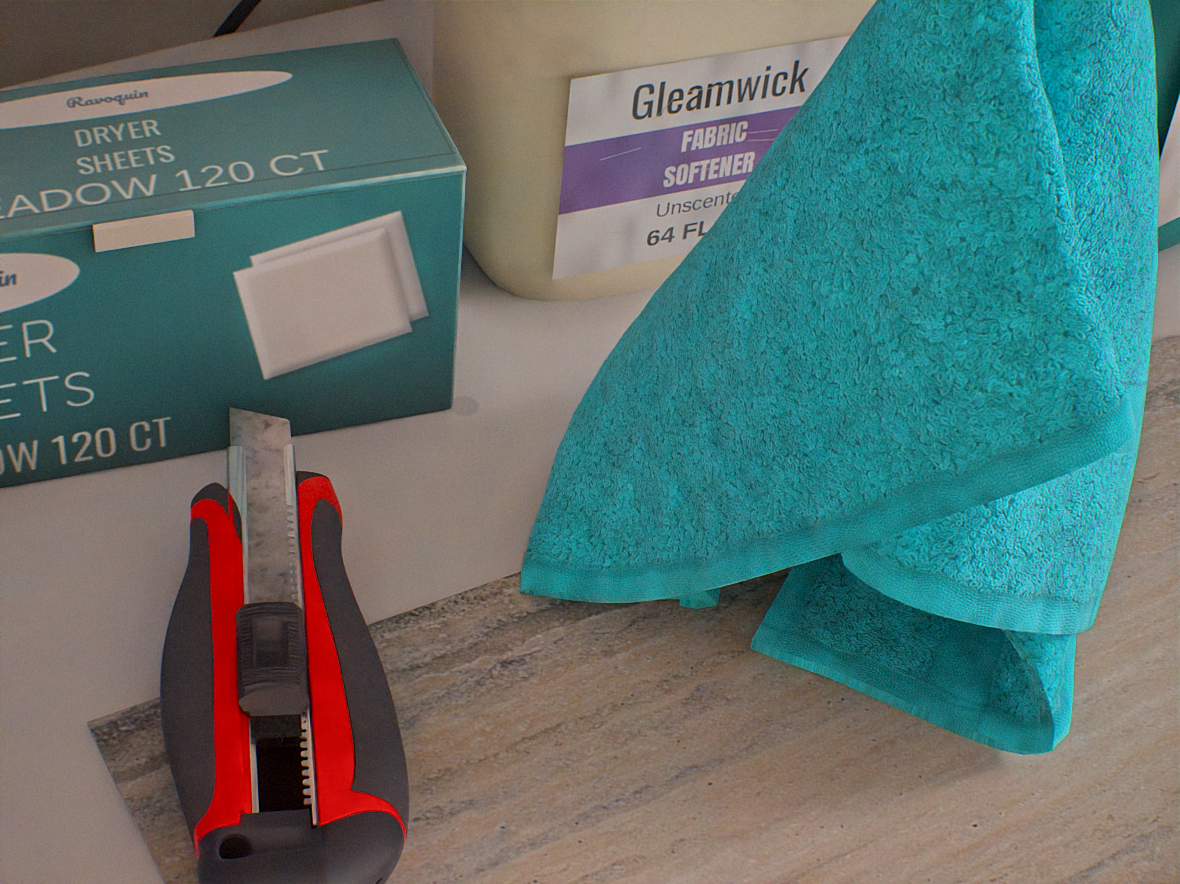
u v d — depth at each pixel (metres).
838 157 0.458
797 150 0.473
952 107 0.429
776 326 0.486
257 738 0.496
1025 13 0.421
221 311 0.574
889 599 0.576
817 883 0.505
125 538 0.580
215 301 0.571
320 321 0.589
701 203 0.671
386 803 0.486
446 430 0.626
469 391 0.641
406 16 0.812
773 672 0.558
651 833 0.513
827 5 0.636
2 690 0.534
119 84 0.589
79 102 0.580
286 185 0.556
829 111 0.460
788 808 0.522
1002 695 0.550
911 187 0.441
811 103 0.472
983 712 0.546
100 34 0.882
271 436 0.585
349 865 0.468
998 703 0.548
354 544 0.586
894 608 0.574
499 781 0.522
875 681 0.552
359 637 0.528
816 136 0.465
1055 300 0.431
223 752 0.493
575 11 0.600
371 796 0.486
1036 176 0.426
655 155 0.648
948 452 0.453
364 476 0.608
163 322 0.569
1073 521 0.500
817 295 0.472
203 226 0.551
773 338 0.488
